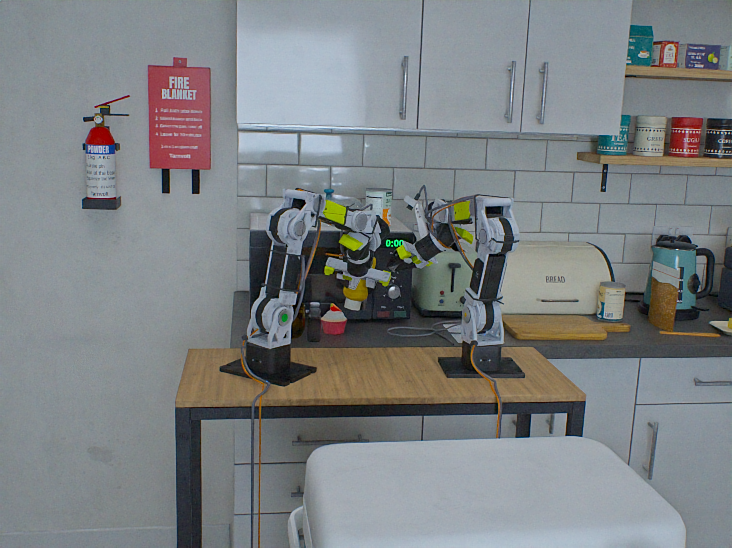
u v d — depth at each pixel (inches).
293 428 84.15
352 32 86.66
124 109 97.03
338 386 68.98
